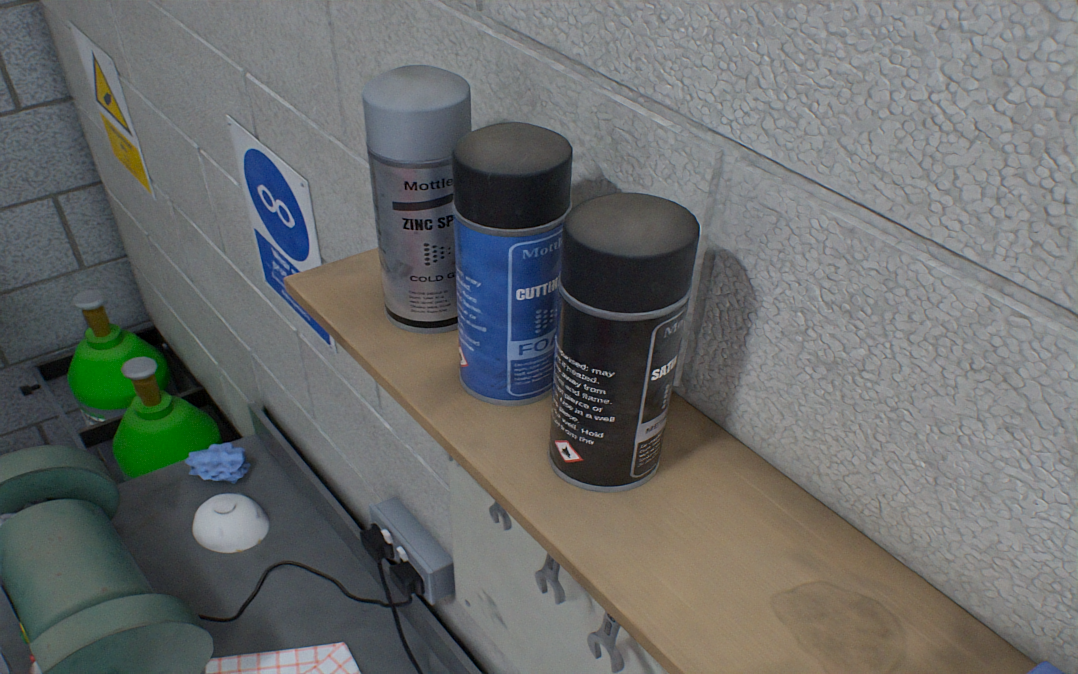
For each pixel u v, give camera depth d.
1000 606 0.550
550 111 0.688
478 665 1.461
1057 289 0.437
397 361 0.758
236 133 1.261
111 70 1.650
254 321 1.634
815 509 0.637
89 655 1.258
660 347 0.563
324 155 1.063
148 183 1.802
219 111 1.290
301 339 1.455
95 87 1.805
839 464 0.607
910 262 0.495
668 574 0.603
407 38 0.805
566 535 0.628
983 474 0.518
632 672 0.971
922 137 0.458
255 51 1.093
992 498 0.520
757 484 0.655
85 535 1.427
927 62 0.439
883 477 0.580
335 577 1.636
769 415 0.641
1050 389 0.462
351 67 0.914
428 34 0.776
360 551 1.619
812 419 0.608
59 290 2.320
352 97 0.941
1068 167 0.409
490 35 0.707
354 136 0.977
